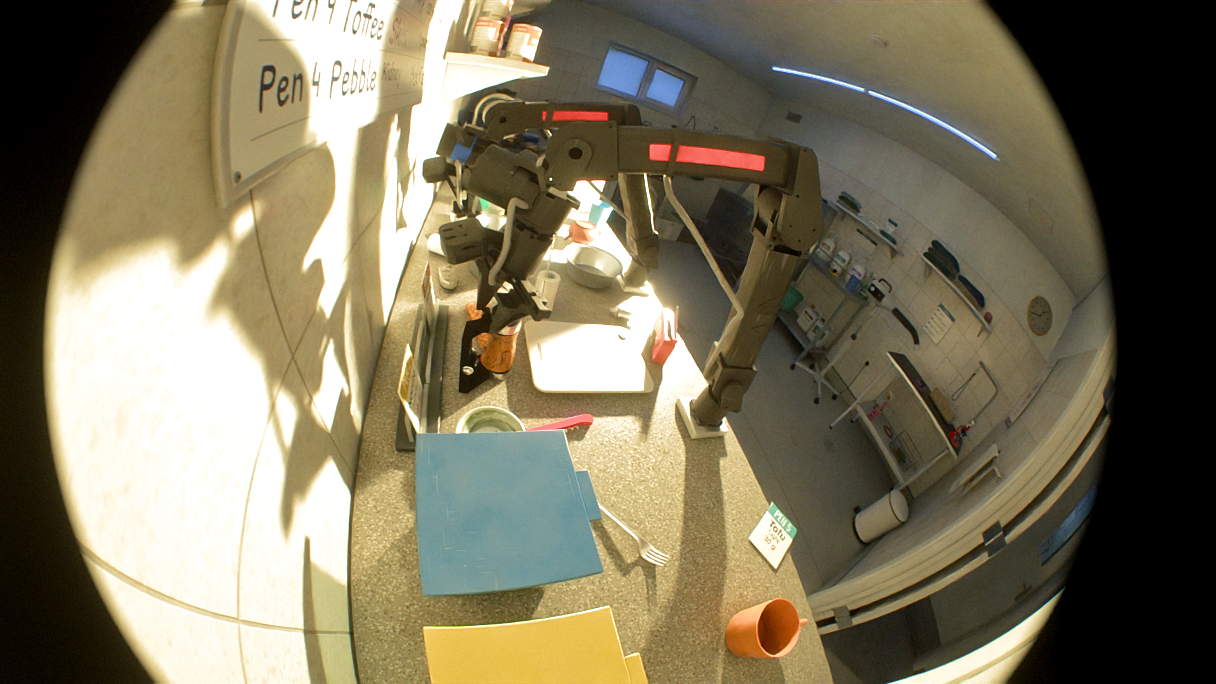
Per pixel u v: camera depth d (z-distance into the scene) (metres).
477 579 0.201
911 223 1.831
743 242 3.275
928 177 1.525
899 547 0.906
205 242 0.079
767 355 2.713
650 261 0.775
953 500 0.799
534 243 0.354
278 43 0.060
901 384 2.037
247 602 0.079
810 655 0.272
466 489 0.251
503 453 0.286
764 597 0.349
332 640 0.162
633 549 0.377
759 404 2.166
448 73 0.579
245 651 0.054
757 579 0.371
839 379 2.718
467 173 0.539
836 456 2.002
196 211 0.066
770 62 2.020
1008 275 0.911
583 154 0.279
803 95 2.411
